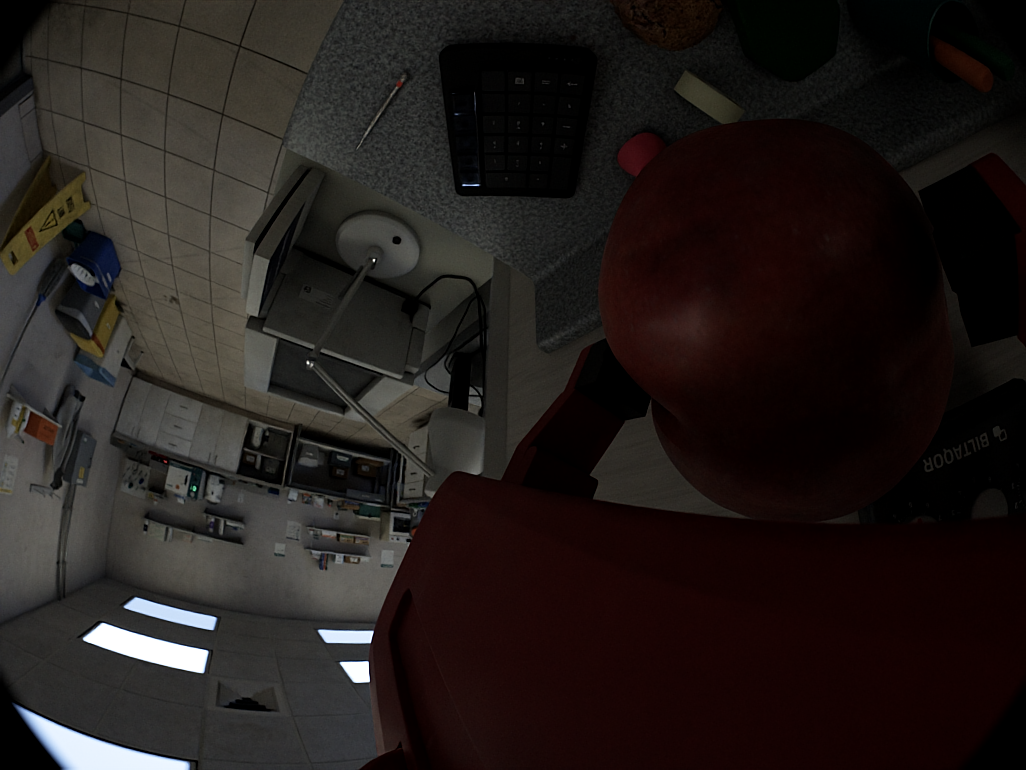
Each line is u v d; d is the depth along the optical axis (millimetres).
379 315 676
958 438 64
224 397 3280
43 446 948
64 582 922
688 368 51
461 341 864
